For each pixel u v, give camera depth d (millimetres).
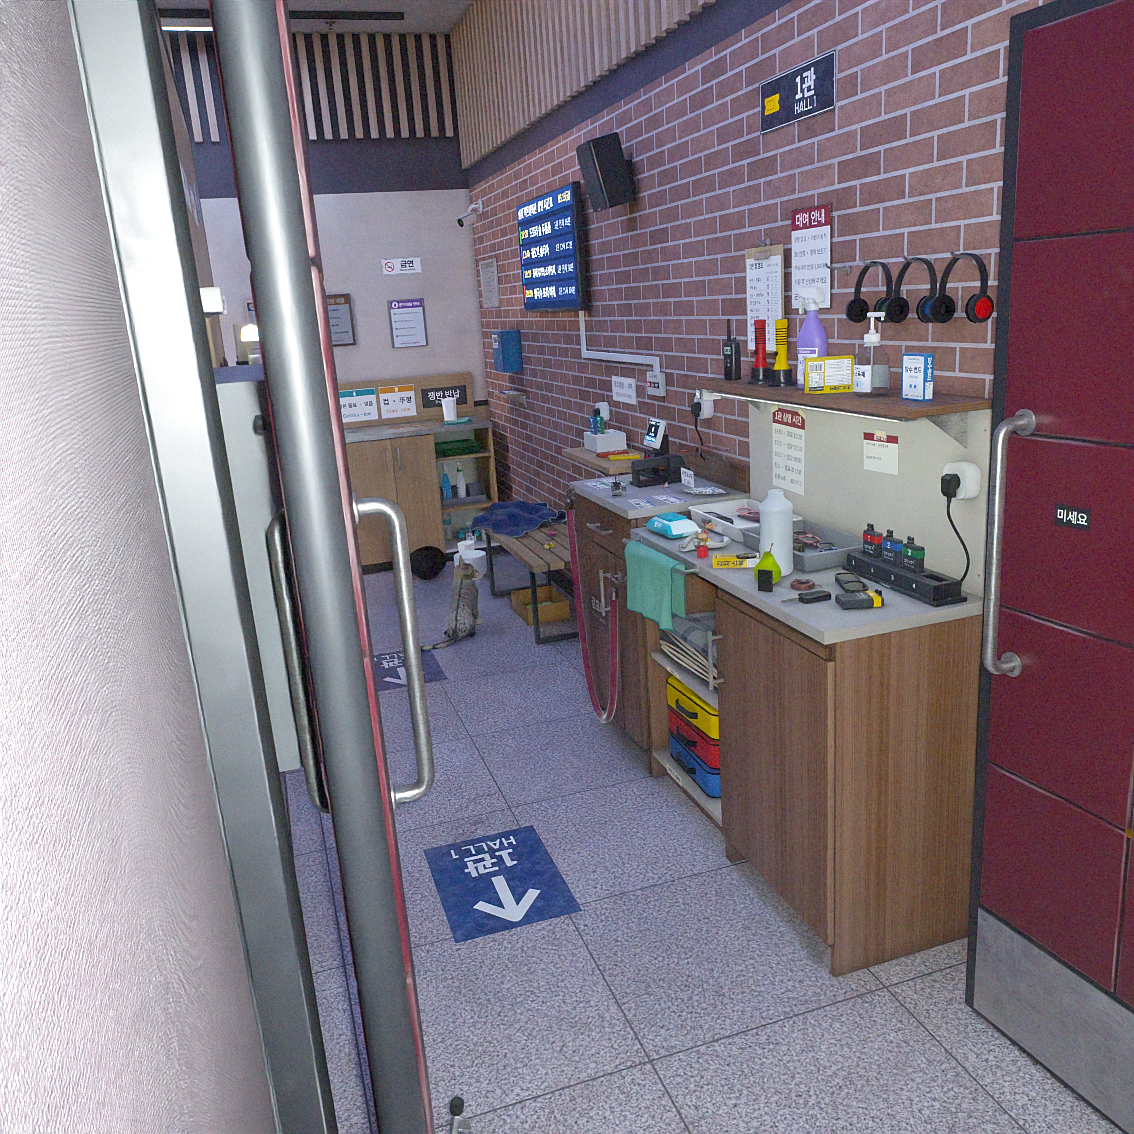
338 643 817
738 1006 2303
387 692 4354
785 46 2726
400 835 3160
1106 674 1733
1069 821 1865
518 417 6083
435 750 3749
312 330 759
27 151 350
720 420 3446
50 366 331
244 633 665
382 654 4839
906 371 2226
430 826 3202
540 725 3903
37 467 289
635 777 3428
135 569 456
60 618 289
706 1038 2212
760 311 3027
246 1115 559
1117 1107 1874
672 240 3602
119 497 441
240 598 687
